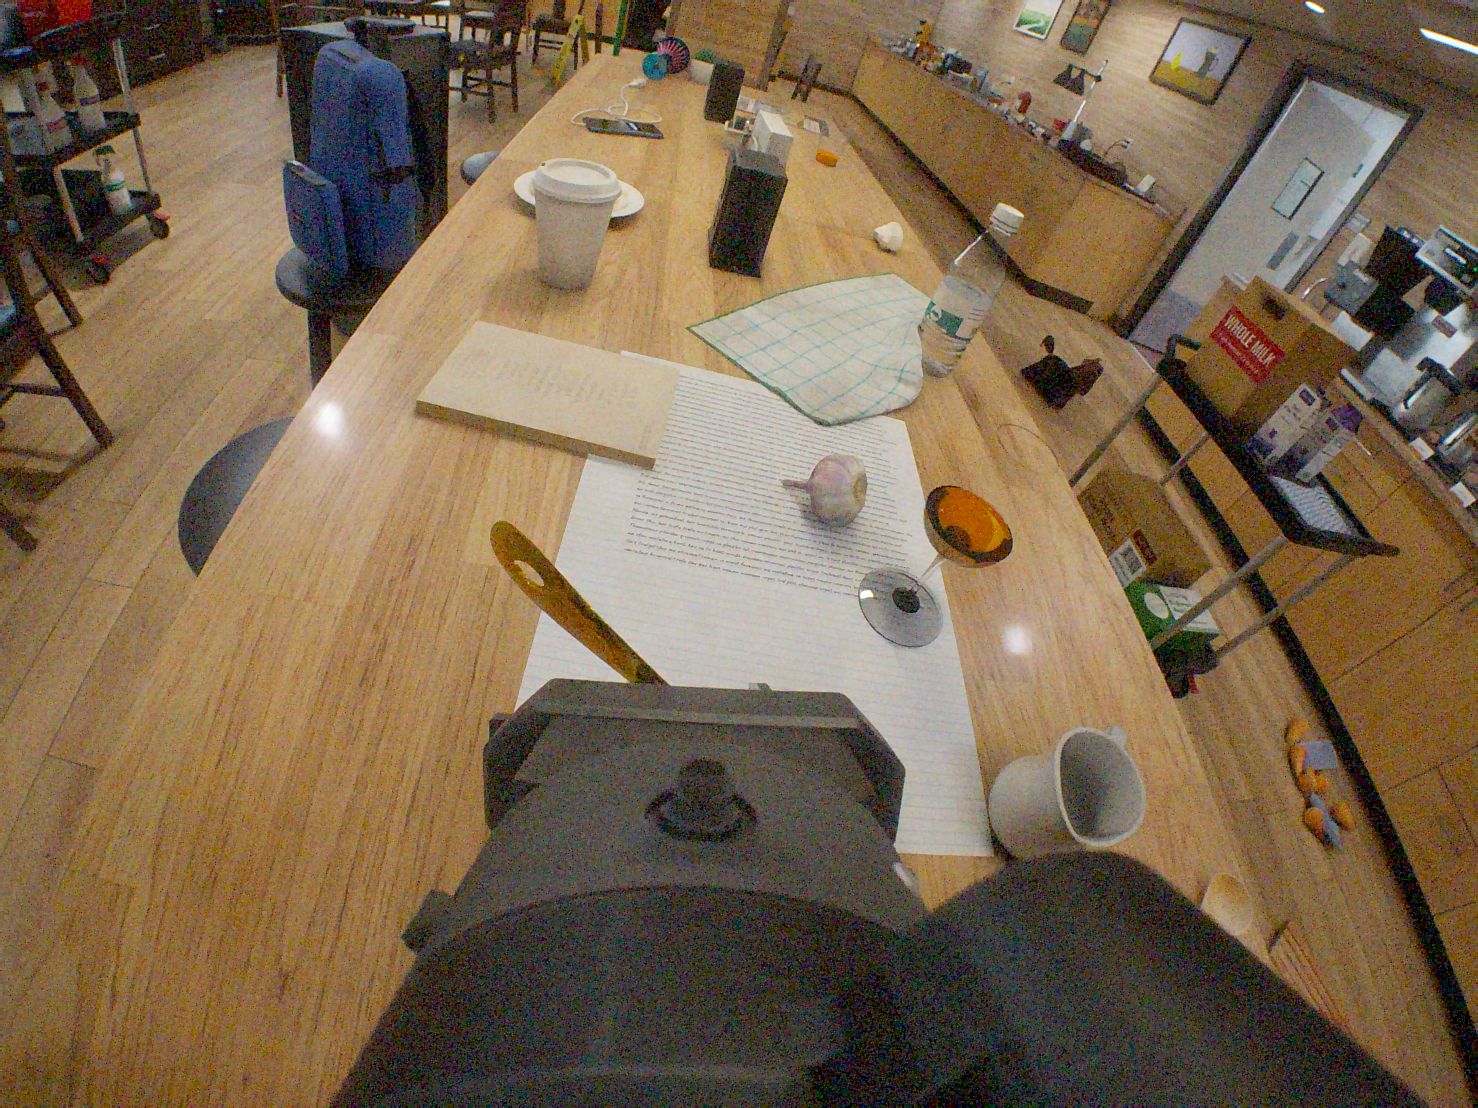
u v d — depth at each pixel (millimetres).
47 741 896
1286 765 1660
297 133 1421
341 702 301
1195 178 3271
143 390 1538
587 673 352
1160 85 3516
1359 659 1717
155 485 1350
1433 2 1178
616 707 160
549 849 74
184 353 1680
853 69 7795
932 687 404
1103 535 1813
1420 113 1807
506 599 371
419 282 577
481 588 371
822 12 7204
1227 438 1295
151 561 1220
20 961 649
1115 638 481
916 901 79
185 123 2946
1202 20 3075
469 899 71
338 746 285
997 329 3308
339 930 230
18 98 2949
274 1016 198
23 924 687
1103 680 446
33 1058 147
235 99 3349
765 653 391
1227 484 2430
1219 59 2975
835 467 456
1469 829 1202
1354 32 1871
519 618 364
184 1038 179
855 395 617
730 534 452
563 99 1165
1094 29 4147
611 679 353
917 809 341
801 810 85
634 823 76
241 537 346
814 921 59
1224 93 2980
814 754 142
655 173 942
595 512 434
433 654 334
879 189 1221
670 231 790
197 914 213
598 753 136
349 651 321
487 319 559
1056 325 3679
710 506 466
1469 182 1643
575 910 59
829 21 7294
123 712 992
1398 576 1615
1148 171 3685
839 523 466
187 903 214
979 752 377
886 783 160
